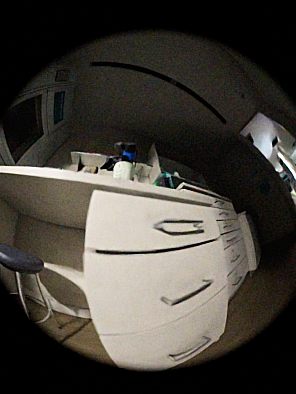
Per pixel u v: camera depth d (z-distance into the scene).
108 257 0.142
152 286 0.140
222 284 0.190
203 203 0.339
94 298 0.087
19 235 0.210
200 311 0.122
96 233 0.154
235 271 0.414
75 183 0.180
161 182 0.348
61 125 0.612
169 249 0.548
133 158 0.500
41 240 0.338
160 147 1.296
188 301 0.137
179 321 0.097
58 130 0.606
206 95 0.949
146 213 0.222
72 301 0.252
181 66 0.484
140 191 0.238
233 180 2.042
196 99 1.062
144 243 0.184
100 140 1.171
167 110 1.337
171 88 0.927
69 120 0.716
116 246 0.159
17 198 0.147
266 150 2.159
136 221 0.202
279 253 0.373
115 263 0.141
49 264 0.297
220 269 0.220
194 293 0.124
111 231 0.169
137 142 1.520
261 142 1.925
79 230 0.536
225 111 1.153
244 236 0.684
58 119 0.497
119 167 0.300
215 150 2.162
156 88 0.933
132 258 0.159
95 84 0.639
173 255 0.194
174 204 0.274
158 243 0.196
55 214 0.317
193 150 2.206
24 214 0.295
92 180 0.192
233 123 1.356
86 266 0.115
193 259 0.207
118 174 0.287
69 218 0.365
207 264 0.213
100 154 0.804
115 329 0.055
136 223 0.200
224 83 0.569
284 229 0.634
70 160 0.799
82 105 0.914
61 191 0.192
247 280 0.427
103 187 0.208
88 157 0.781
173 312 0.113
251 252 0.553
